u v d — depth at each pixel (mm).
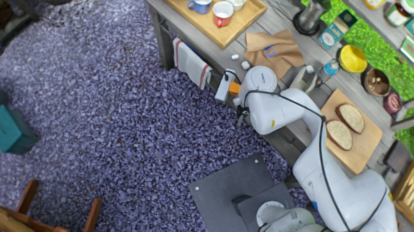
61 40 1948
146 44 1966
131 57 1947
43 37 1964
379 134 1030
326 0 990
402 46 749
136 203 1664
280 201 1027
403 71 2030
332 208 426
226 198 1690
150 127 1813
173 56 1955
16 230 1011
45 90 1836
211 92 1901
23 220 862
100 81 1877
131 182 1711
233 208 1674
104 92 1866
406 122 952
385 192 417
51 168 1698
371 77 1110
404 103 1087
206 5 1085
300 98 574
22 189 1629
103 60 1920
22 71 1863
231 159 1784
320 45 1150
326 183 418
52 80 1865
